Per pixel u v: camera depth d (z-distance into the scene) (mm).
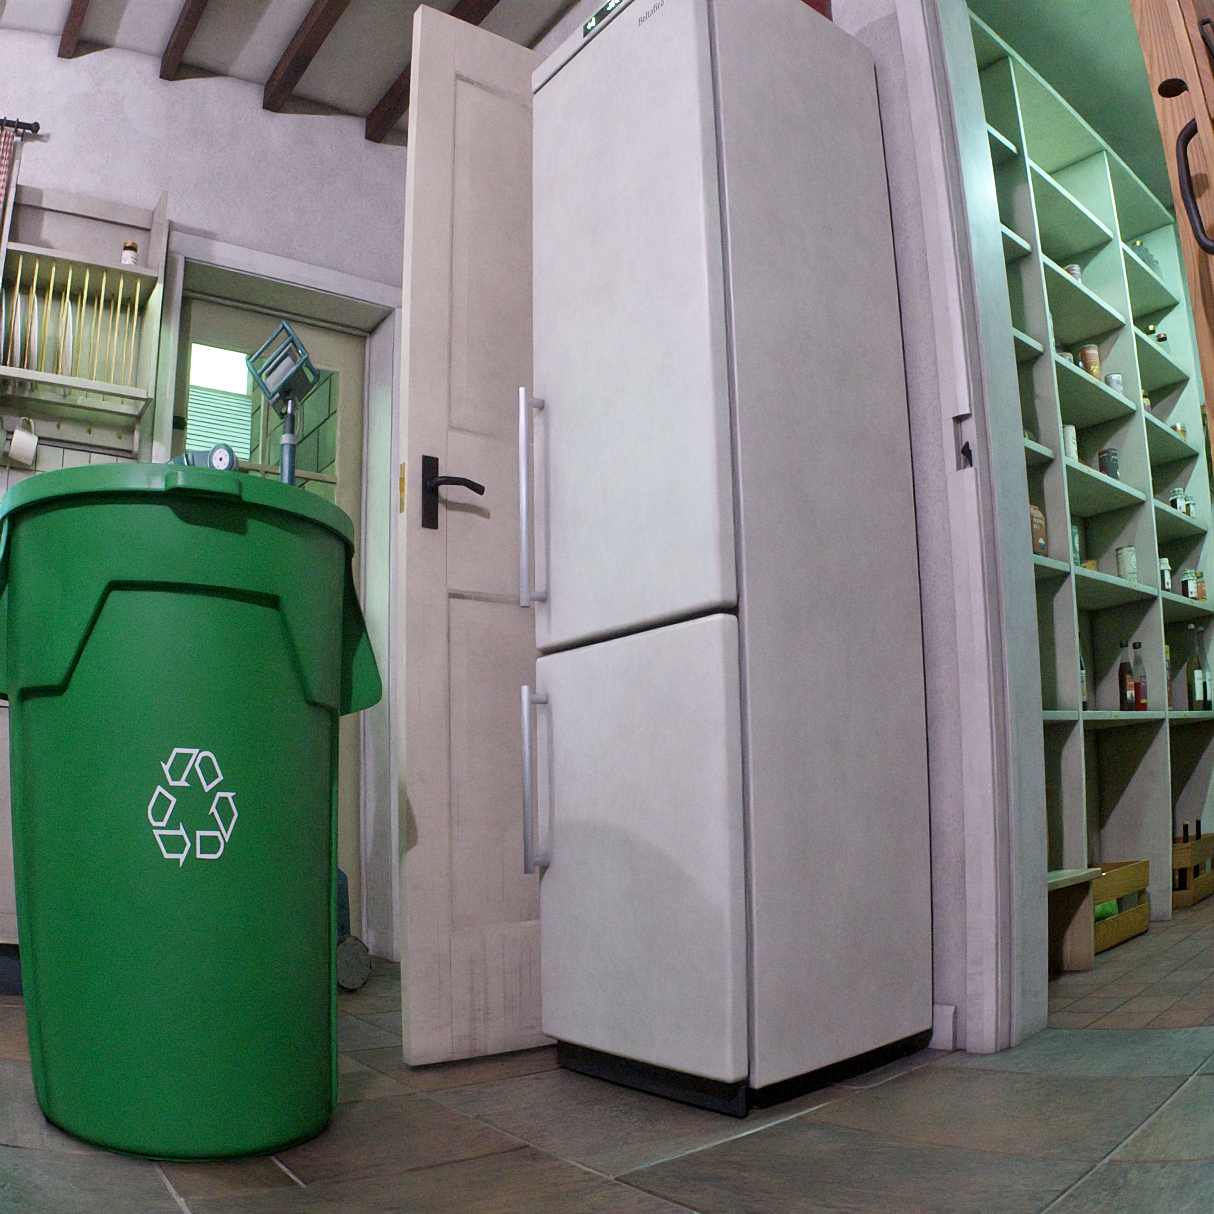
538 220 2396
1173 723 3796
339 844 4014
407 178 2451
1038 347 3042
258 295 3941
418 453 2348
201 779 1510
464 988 2256
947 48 2313
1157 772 3372
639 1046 1913
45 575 1492
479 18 3513
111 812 1454
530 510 2523
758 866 1812
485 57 2596
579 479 2190
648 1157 1567
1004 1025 2002
